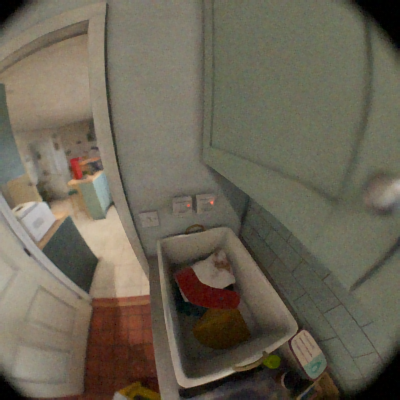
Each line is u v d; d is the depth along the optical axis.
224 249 0.669
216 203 0.630
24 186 1.755
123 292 1.221
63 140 3.551
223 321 0.407
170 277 0.567
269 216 0.534
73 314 0.695
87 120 3.538
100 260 1.563
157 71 0.301
